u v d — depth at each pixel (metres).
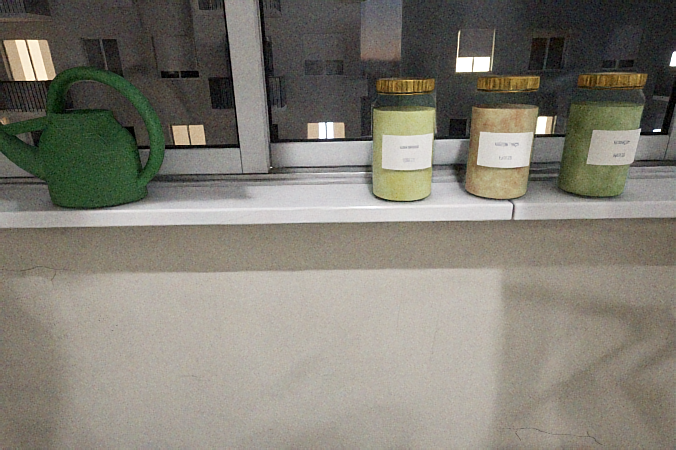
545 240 0.689
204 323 0.752
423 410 0.821
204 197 0.646
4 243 0.699
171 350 0.774
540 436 0.842
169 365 0.786
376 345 0.766
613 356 0.770
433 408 0.818
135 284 0.725
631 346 0.762
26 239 0.696
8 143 0.607
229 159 0.697
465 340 0.761
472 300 0.731
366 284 0.721
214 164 0.700
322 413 0.825
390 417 0.828
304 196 0.641
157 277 0.719
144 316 0.748
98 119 0.586
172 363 0.785
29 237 0.694
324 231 0.686
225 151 0.692
